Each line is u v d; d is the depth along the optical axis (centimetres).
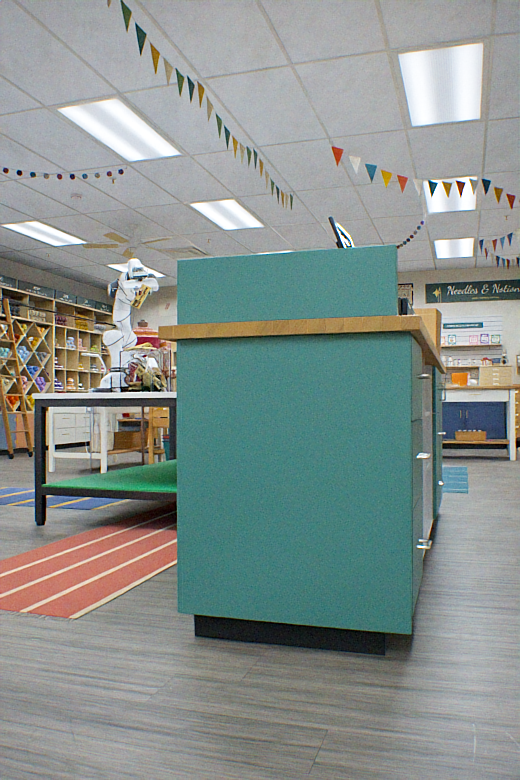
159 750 128.1
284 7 349.3
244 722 140.0
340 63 409.3
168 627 201.7
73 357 1080.5
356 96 454.7
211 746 129.8
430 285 1055.2
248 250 920.4
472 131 512.6
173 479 399.0
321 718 141.6
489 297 1027.7
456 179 624.2
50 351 1005.5
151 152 555.9
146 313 1206.9
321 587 179.9
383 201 696.5
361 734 134.3
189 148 549.2
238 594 187.0
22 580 253.2
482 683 158.3
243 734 134.7
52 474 650.5
